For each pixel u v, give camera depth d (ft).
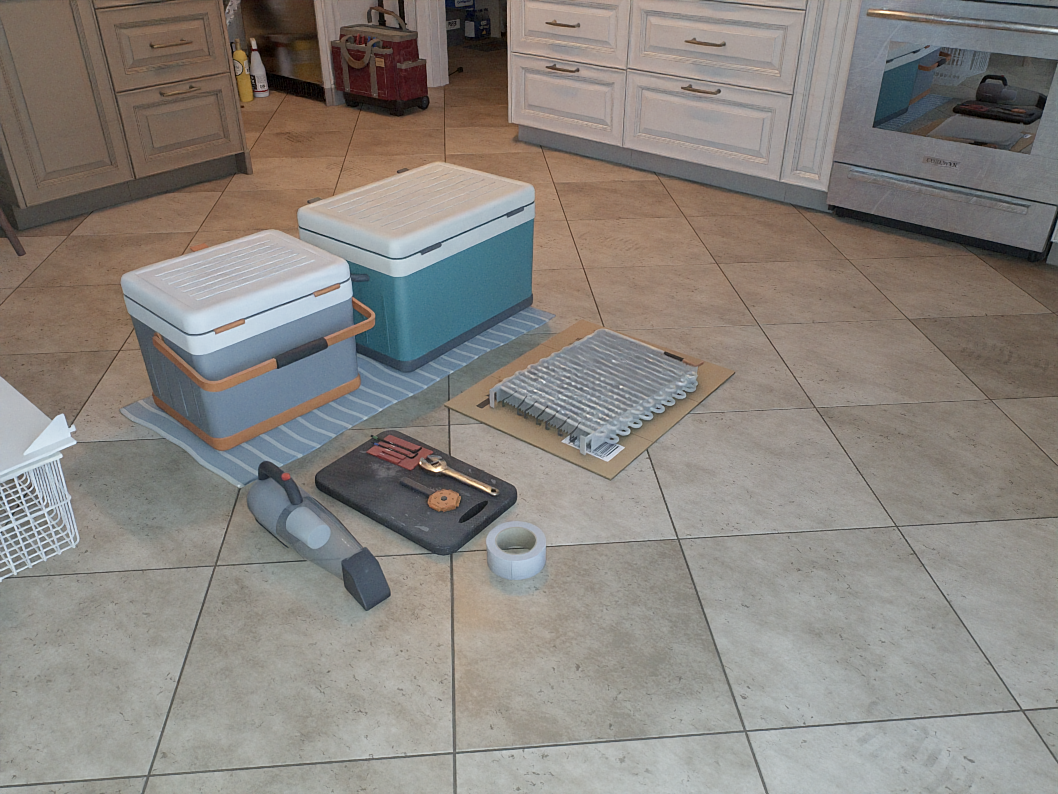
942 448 6.653
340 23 15.381
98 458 6.540
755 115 10.967
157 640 5.016
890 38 9.474
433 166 8.541
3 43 9.535
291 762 4.339
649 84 11.741
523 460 6.519
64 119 10.258
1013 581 5.428
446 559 5.598
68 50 10.038
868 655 4.924
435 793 4.196
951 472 6.393
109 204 11.257
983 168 9.398
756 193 11.641
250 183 12.082
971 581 5.428
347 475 6.205
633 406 6.882
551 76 12.772
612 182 12.127
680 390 7.258
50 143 10.229
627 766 4.321
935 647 4.974
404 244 6.909
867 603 5.268
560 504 6.074
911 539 5.763
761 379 7.535
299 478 6.329
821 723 4.538
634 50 11.693
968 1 8.867
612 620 5.149
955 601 5.282
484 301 8.005
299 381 6.784
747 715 4.578
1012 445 6.688
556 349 7.938
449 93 16.730
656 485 6.259
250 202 11.416
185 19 10.967
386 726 4.519
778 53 10.478
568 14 12.120
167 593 5.336
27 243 10.194
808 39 10.164
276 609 5.224
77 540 5.692
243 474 6.340
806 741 4.443
